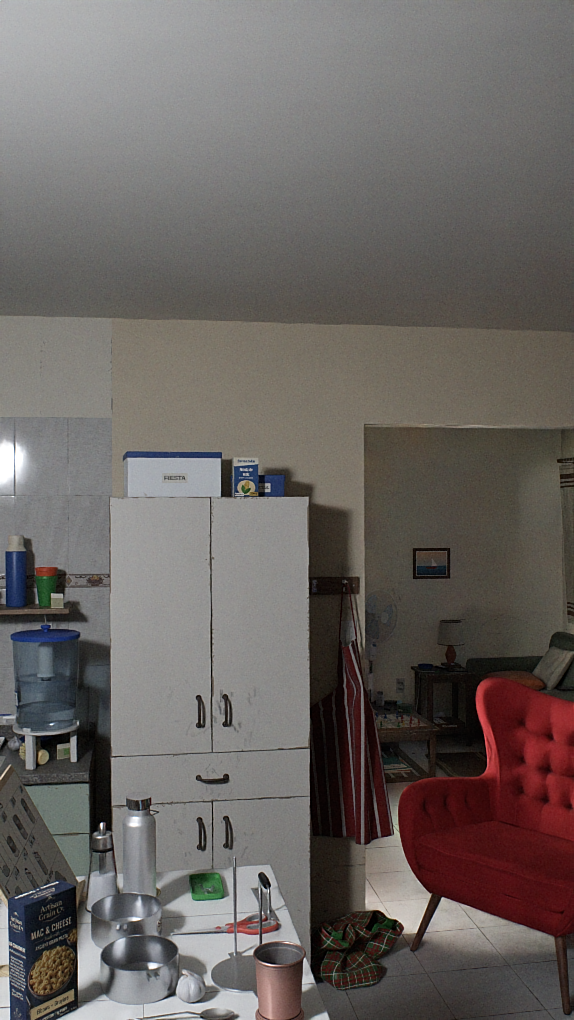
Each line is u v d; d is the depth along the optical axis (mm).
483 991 3304
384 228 2460
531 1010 3168
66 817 3088
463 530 7248
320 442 3704
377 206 2282
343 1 1352
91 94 1653
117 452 3575
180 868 3208
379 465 7141
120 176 2065
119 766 3176
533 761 3951
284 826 3268
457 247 2638
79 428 3553
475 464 7266
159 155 1945
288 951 1524
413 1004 3221
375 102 1695
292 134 1840
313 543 3698
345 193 2187
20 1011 1441
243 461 3300
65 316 3538
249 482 3304
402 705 6066
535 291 3167
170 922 1844
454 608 7234
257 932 1785
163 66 1551
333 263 2808
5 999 1540
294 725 3275
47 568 3393
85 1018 1483
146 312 3480
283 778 3268
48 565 3532
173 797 3206
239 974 1623
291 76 1591
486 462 7281
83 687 3551
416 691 7090
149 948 1655
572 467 6883
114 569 3177
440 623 7092
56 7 1360
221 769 3233
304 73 1580
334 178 2088
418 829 3678
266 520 3262
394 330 3755
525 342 3846
